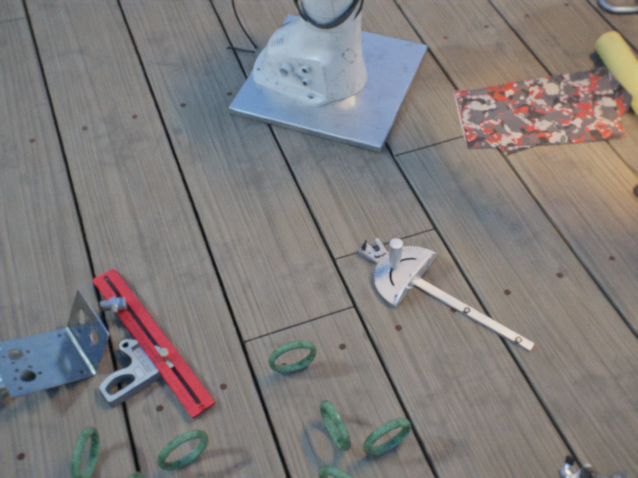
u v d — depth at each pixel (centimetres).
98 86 154.8
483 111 148.8
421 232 131.9
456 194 136.8
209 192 137.6
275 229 132.3
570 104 149.6
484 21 166.2
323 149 143.9
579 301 122.8
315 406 112.1
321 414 108.6
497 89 152.3
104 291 123.2
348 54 144.2
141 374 113.4
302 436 109.4
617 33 155.5
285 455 107.7
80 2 171.2
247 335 119.5
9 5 170.2
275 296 123.9
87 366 116.3
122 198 136.9
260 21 167.4
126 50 161.5
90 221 133.7
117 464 107.3
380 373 115.3
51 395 113.8
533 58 158.6
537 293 123.8
